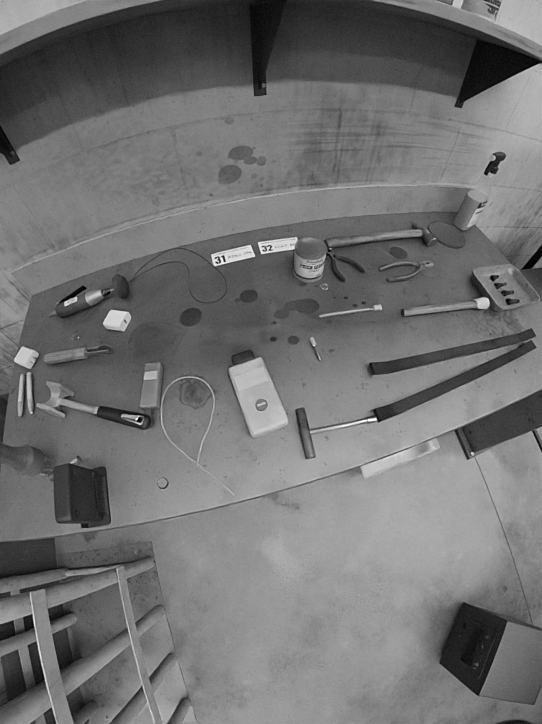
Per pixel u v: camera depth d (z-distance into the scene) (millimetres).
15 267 591
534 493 1199
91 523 407
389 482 1279
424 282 649
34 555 959
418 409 501
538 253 975
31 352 542
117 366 548
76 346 574
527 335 563
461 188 727
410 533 1166
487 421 1153
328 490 1272
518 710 685
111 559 1108
